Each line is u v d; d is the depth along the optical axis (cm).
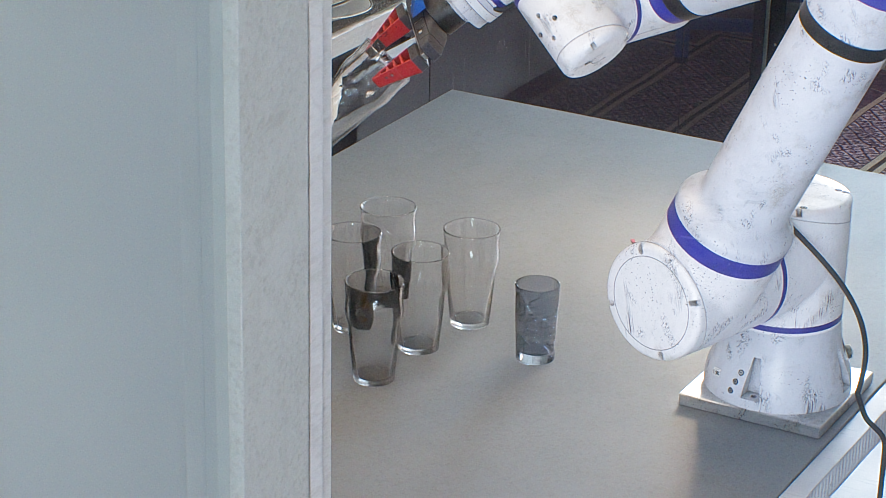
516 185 409.9
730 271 304.7
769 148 294.5
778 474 316.2
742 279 305.9
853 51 283.3
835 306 327.5
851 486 419.3
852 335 356.7
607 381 340.7
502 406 332.8
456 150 424.8
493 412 331.0
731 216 301.9
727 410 330.9
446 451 320.2
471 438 323.8
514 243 386.4
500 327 356.7
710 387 334.2
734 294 307.8
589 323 358.7
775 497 310.6
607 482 313.2
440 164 418.3
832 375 329.6
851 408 334.5
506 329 356.1
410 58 322.4
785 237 306.6
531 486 311.8
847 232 324.8
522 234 389.9
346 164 417.3
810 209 320.1
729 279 305.6
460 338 352.9
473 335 353.9
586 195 406.3
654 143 430.2
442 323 357.6
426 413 330.3
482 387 338.1
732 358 330.5
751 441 324.7
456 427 326.7
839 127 293.1
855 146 641.6
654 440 324.4
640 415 331.1
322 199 215.7
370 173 413.6
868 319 362.1
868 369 346.1
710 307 307.7
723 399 331.8
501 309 362.7
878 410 334.8
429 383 338.9
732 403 330.7
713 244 302.9
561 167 418.2
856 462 328.6
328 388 224.1
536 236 389.3
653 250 309.0
